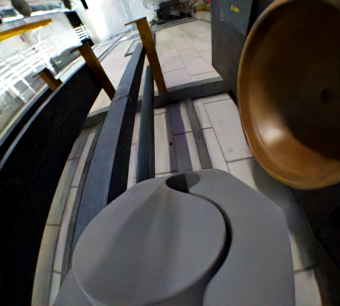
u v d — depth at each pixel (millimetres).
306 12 88
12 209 196
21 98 2592
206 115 645
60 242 457
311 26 103
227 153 500
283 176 190
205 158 484
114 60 1914
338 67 117
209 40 1384
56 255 427
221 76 638
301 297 203
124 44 2761
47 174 298
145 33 448
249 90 271
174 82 919
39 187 269
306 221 300
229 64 507
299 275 235
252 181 417
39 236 236
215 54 626
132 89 269
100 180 142
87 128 880
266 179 406
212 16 494
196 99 738
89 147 748
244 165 455
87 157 662
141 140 353
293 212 326
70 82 418
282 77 214
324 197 191
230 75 531
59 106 365
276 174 203
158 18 4710
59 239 466
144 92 499
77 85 455
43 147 298
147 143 341
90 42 6116
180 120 671
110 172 145
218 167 479
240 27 317
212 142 546
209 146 539
